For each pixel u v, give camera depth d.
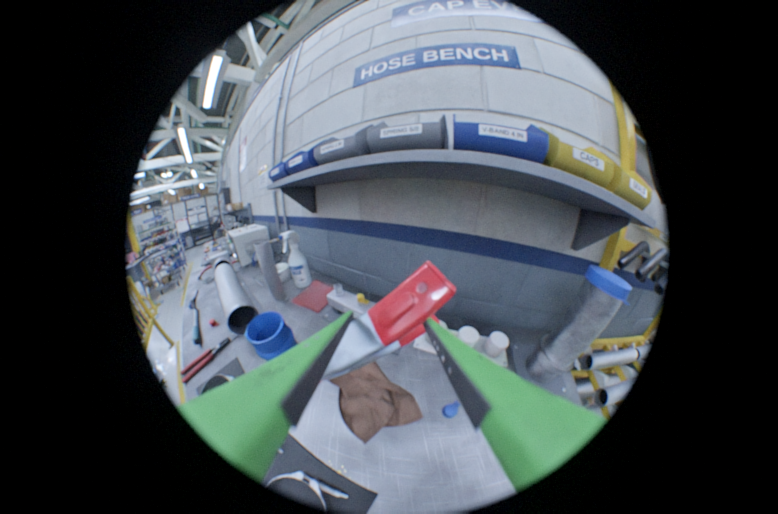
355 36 0.206
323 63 0.306
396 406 0.201
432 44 0.178
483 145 0.161
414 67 0.242
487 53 0.139
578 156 0.087
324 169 0.273
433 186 0.382
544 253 0.299
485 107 0.239
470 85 0.220
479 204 0.348
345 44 0.236
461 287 0.448
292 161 0.310
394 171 0.299
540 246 0.301
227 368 0.153
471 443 0.106
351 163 0.244
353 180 0.465
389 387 0.233
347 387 0.224
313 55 0.288
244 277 0.567
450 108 0.276
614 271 0.160
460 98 0.251
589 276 0.130
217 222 4.115
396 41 0.200
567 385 0.126
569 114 0.122
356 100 0.354
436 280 0.091
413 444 0.123
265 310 0.404
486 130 0.142
